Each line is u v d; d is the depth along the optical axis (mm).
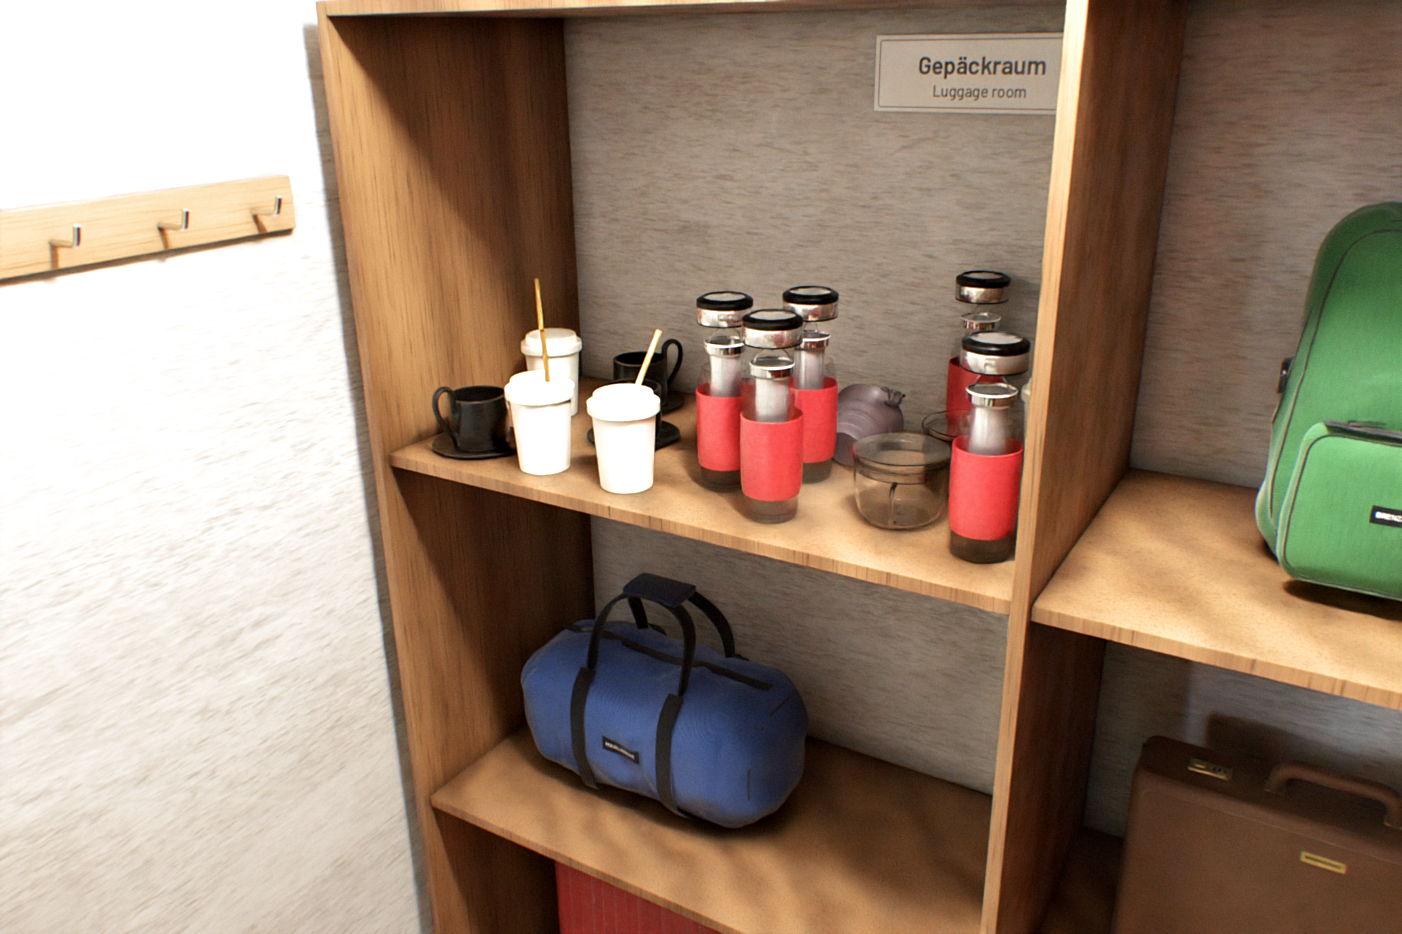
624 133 1808
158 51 1308
